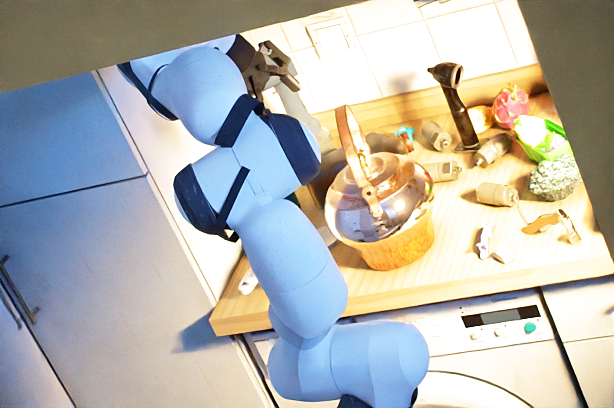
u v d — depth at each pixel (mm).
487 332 2858
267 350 3032
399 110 3307
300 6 745
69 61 800
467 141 3092
